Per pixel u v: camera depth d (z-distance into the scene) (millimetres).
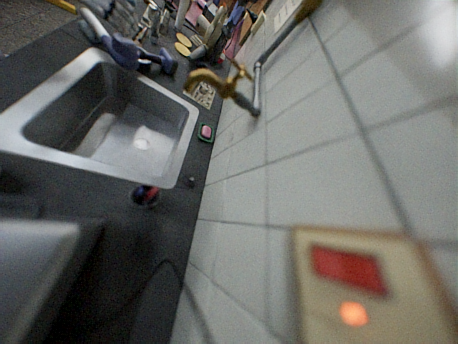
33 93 321
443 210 105
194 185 503
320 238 136
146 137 614
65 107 385
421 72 144
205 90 664
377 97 168
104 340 275
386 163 140
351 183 158
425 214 111
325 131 207
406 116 142
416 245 95
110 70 475
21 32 985
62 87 357
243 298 215
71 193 310
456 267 93
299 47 348
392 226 122
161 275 363
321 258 121
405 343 82
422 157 123
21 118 298
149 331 317
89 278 288
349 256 109
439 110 125
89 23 406
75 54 401
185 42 715
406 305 86
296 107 276
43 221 157
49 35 377
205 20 697
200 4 949
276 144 284
